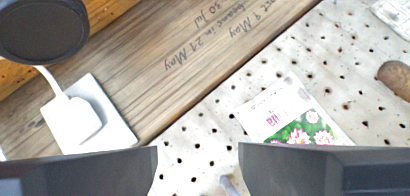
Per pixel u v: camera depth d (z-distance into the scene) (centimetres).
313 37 28.4
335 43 27.8
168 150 25.6
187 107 26.9
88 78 27.6
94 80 27.6
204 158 24.9
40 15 14.6
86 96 26.8
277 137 24.7
